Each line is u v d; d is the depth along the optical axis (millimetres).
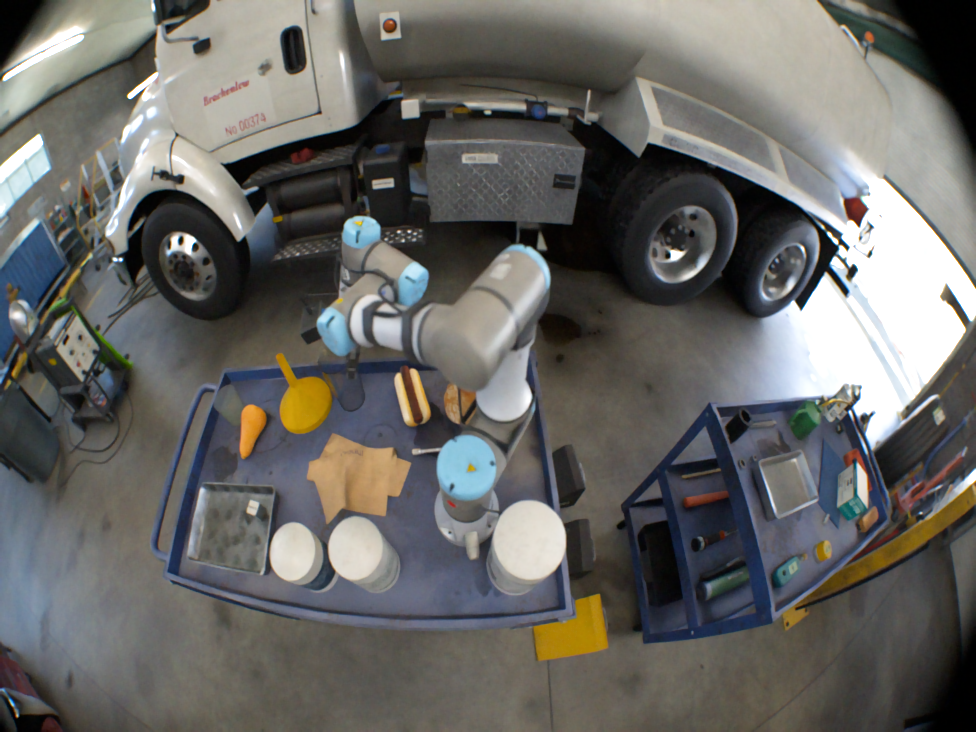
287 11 904
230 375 805
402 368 782
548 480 657
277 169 1578
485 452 490
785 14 556
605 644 990
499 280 344
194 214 1549
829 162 1164
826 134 966
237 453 702
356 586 561
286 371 671
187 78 963
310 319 582
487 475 471
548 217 1841
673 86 1291
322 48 1109
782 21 600
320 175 1653
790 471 684
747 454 735
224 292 2047
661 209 1704
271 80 1168
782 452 729
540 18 1012
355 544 456
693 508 983
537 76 1540
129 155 1249
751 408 782
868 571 591
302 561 459
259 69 1097
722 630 606
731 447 691
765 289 2212
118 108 4243
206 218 1607
